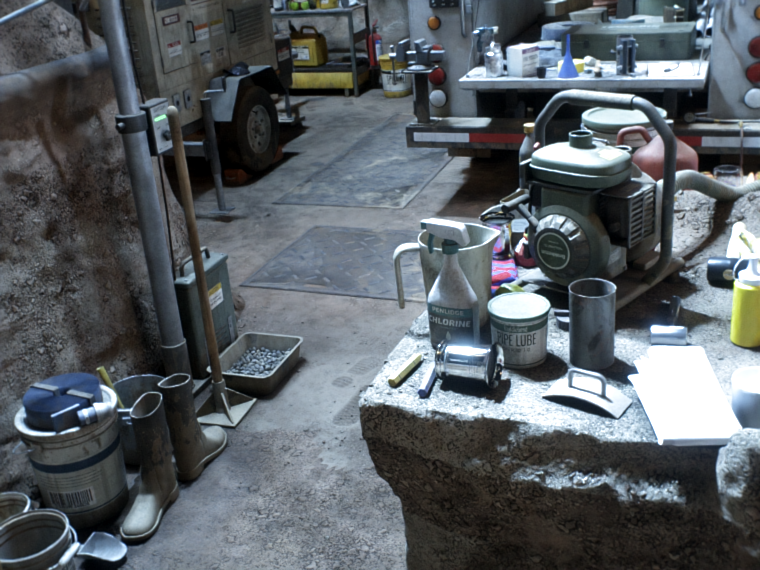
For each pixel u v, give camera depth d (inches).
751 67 183.61
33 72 124.44
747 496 53.60
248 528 113.58
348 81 344.64
